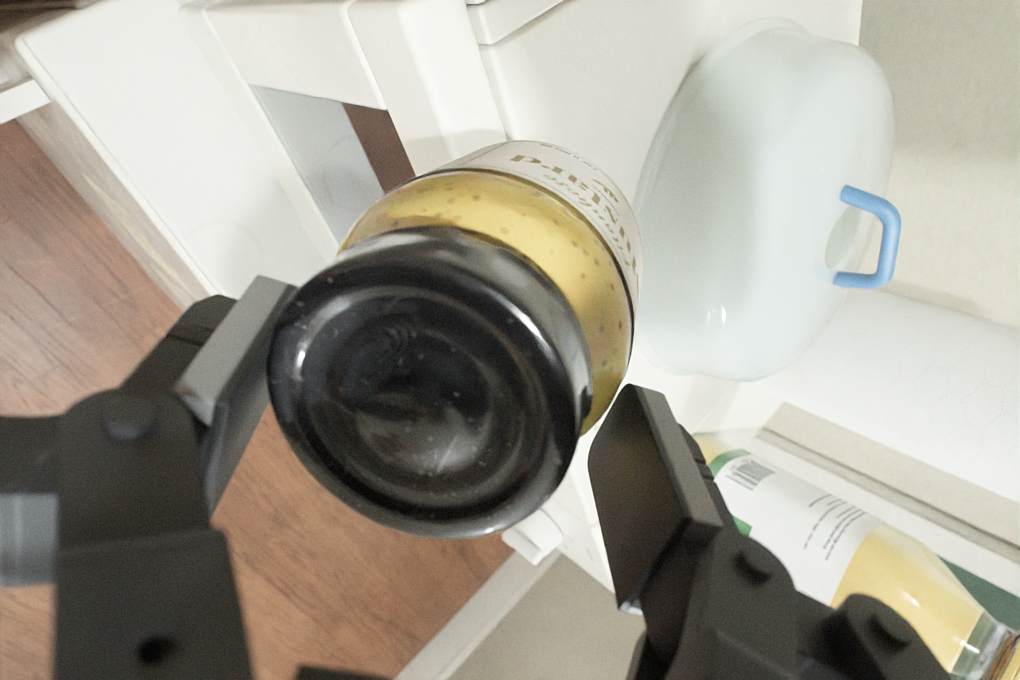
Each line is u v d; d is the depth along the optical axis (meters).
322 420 0.098
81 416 0.064
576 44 0.257
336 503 1.713
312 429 0.098
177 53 0.384
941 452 0.419
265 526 1.581
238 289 0.463
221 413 0.075
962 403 0.400
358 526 1.801
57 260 1.083
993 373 0.393
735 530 0.097
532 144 0.142
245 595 1.618
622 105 0.289
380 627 2.033
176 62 0.385
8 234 1.025
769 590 0.080
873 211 0.324
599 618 2.159
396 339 0.089
